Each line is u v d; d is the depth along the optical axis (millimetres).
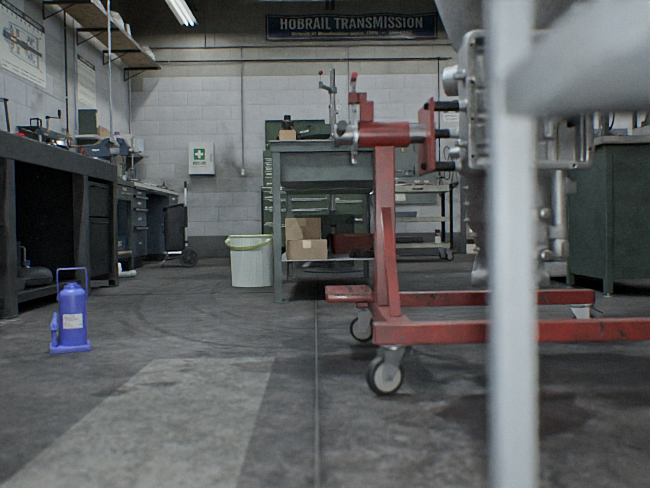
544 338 1591
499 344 450
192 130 9065
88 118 6865
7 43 5390
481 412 1451
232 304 3550
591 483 1048
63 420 1438
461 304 2310
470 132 1803
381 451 1210
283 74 9061
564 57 322
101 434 1334
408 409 1483
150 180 9074
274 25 8961
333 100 3718
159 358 2107
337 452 1209
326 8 8978
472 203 1935
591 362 1949
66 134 6553
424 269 6075
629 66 296
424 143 1953
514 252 447
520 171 446
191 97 9055
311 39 8981
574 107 399
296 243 3637
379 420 1403
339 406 1516
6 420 1444
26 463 1176
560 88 343
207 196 9088
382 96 9083
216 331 2636
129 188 6489
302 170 3610
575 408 1471
